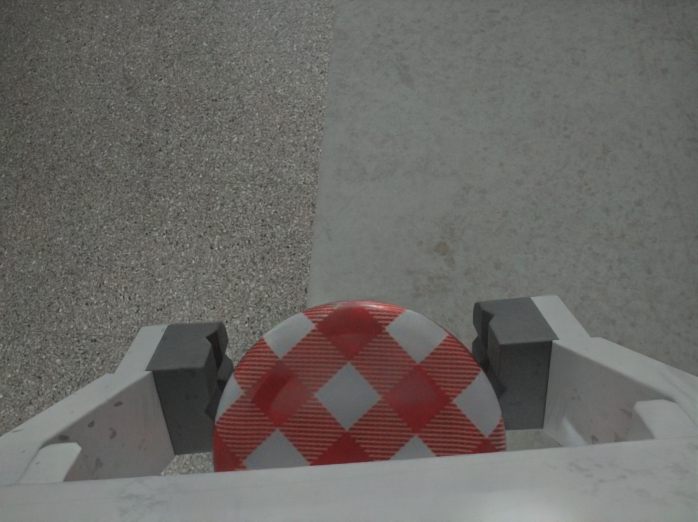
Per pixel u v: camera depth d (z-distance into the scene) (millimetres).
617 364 77
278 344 84
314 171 1358
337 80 356
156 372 87
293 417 83
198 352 90
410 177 328
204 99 1468
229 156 1401
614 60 338
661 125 320
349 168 334
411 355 83
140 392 84
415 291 304
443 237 313
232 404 83
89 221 1386
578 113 329
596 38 345
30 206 1422
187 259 1320
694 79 328
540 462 52
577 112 329
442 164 328
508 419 92
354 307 85
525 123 331
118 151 1446
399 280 308
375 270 311
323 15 1516
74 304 1315
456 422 82
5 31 1640
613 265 297
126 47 1561
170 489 52
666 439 54
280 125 1414
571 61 341
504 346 86
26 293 1340
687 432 63
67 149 1467
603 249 300
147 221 1366
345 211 325
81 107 1509
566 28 350
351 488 51
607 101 329
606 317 288
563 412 87
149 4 1605
